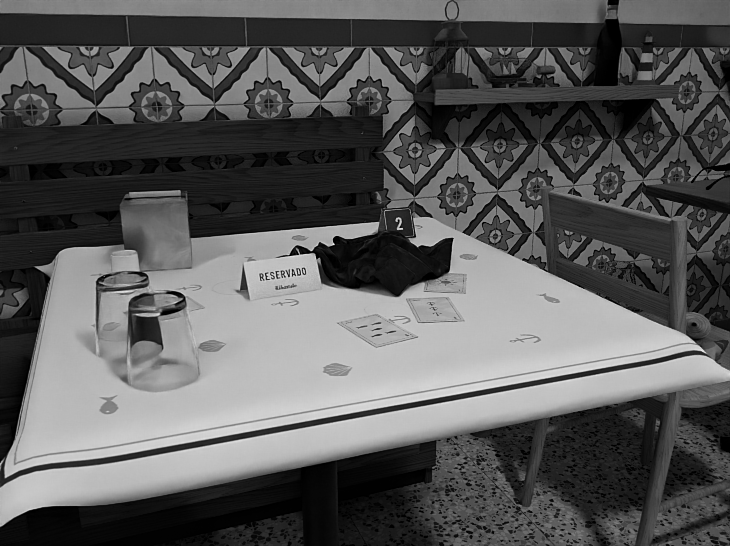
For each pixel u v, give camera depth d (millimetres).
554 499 1750
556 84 2083
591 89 1969
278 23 1745
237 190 1763
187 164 1759
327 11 1781
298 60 1788
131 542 1569
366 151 1871
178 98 1708
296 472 1637
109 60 1630
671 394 1316
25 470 574
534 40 2017
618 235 1329
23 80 1577
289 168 1797
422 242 1281
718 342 1425
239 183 1760
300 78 1803
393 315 912
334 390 696
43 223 1675
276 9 1734
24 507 552
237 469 633
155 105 1692
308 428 659
